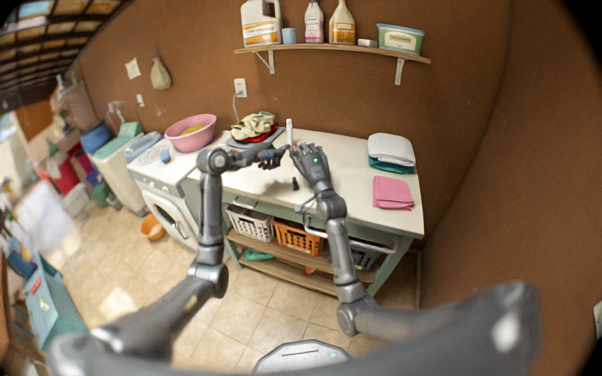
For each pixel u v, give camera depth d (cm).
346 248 55.9
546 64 20.0
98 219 190.1
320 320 117.2
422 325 24.1
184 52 102.2
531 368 13.8
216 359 98.0
